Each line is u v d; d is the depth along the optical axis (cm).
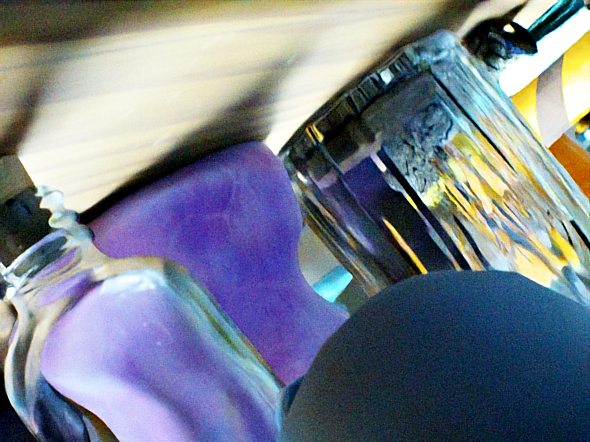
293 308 28.3
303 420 5.8
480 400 5.2
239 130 29.4
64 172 22.2
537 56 55.2
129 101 21.2
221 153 28.6
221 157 28.4
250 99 27.4
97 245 25.8
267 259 28.2
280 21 23.4
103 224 26.0
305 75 29.1
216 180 27.5
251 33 22.8
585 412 5.2
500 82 55.6
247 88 26.3
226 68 23.7
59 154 21.0
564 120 71.2
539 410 5.2
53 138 20.0
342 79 32.7
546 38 53.9
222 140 29.1
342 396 5.6
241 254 27.4
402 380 5.4
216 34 21.3
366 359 5.6
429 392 5.3
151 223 26.2
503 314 5.5
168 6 19.2
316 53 27.9
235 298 27.3
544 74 69.2
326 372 5.8
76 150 21.5
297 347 27.6
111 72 19.2
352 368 5.6
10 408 37.6
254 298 27.6
